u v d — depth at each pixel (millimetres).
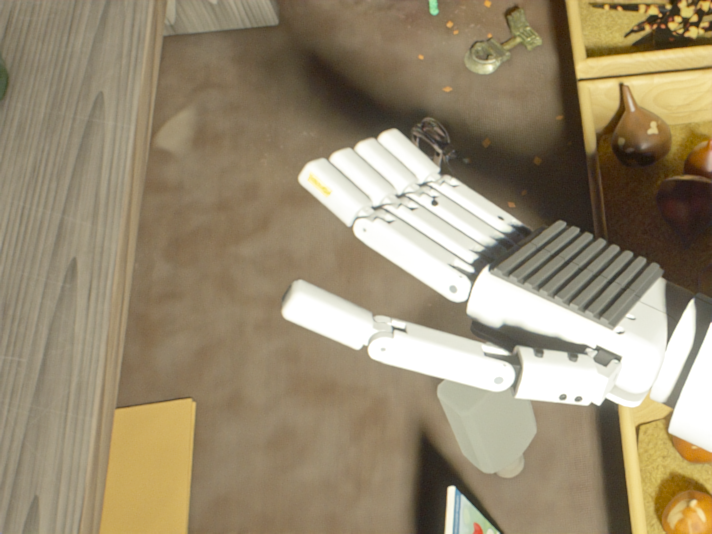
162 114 925
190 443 772
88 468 506
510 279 433
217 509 751
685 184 782
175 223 869
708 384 429
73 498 498
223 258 853
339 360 809
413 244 439
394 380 801
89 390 525
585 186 889
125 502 748
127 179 589
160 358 809
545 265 451
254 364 807
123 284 567
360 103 932
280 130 917
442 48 964
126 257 574
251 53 960
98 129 605
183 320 825
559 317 432
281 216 873
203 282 842
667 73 862
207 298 835
